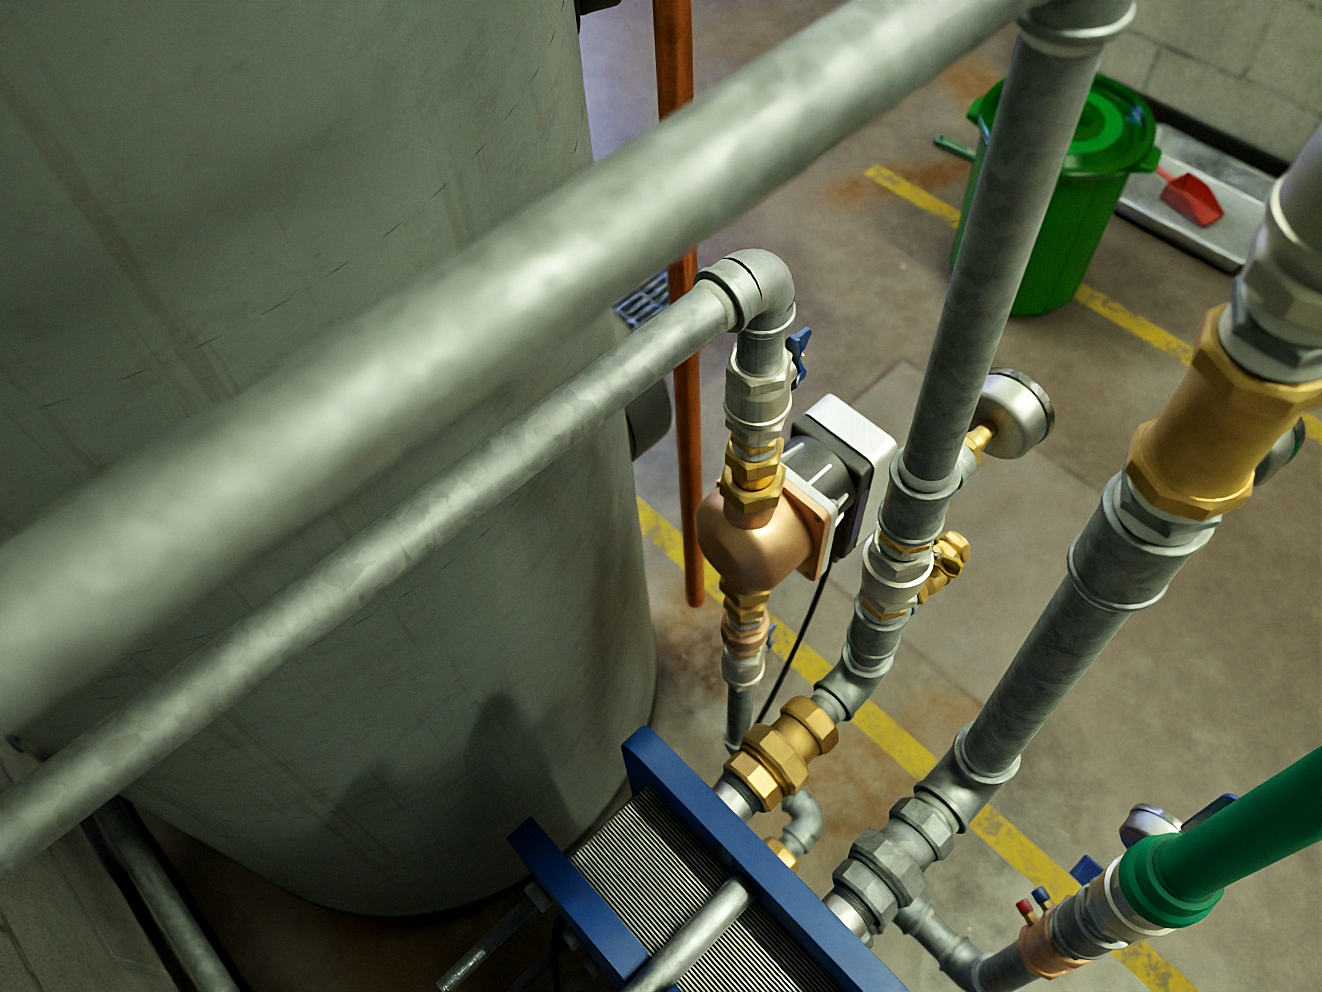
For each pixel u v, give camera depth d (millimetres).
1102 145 1829
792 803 1367
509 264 240
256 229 464
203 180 431
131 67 383
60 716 741
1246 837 600
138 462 212
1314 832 552
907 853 823
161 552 206
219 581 220
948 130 2497
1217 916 1483
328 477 224
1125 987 1437
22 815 456
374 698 827
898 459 657
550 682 1043
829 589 1809
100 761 470
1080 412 2001
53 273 422
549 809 1287
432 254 561
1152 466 468
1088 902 826
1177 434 446
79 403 476
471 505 547
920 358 2096
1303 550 1809
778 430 765
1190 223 2275
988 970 1157
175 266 450
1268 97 2216
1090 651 614
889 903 804
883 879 809
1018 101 407
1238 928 1473
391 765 941
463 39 510
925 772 1619
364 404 224
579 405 574
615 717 1316
